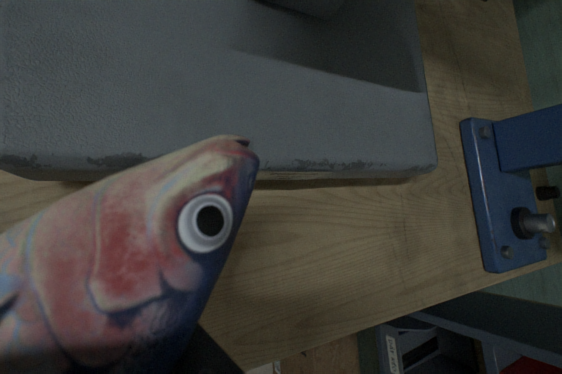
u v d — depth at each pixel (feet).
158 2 0.397
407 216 0.783
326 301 0.618
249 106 0.439
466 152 0.946
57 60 0.331
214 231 0.186
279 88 0.471
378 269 0.703
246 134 0.429
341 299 0.637
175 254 0.174
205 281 0.190
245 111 0.434
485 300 1.445
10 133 0.301
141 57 0.375
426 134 0.642
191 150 0.205
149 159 0.363
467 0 1.144
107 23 0.362
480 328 1.130
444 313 1.313
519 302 1.383
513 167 0.917
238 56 0.444
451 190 0.899
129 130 0.354
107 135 0.342
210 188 0.196
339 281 0.643
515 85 1.230
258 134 0.439
